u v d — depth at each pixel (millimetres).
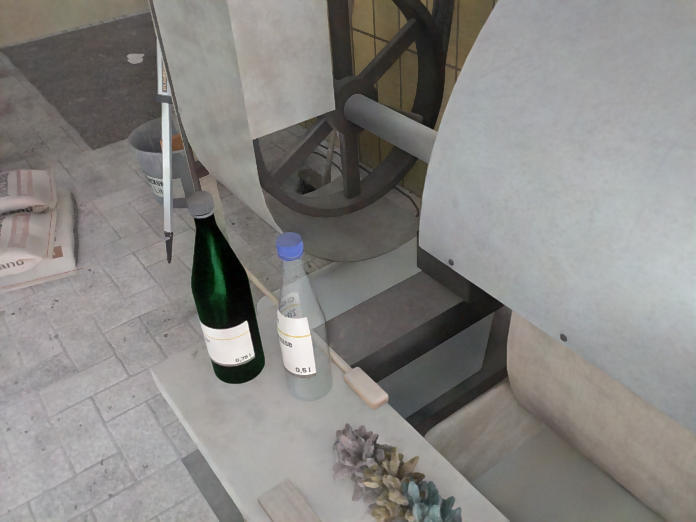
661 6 610
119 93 3764
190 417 932
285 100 1298
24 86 3956
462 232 767
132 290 2331
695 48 577
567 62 656
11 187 2520
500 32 717
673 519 787
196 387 976
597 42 639
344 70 1556
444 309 1223
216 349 932
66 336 2163
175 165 2586
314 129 1588
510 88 698
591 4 656
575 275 652
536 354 836
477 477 1117
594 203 625
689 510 734
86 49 4406
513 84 695
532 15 696
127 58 4214
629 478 810
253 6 1167
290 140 3163
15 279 2316
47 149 3263
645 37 610
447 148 761
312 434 895
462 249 776
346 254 1662
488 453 1098
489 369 1919
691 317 566
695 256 557
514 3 715
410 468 776
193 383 983
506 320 2076
